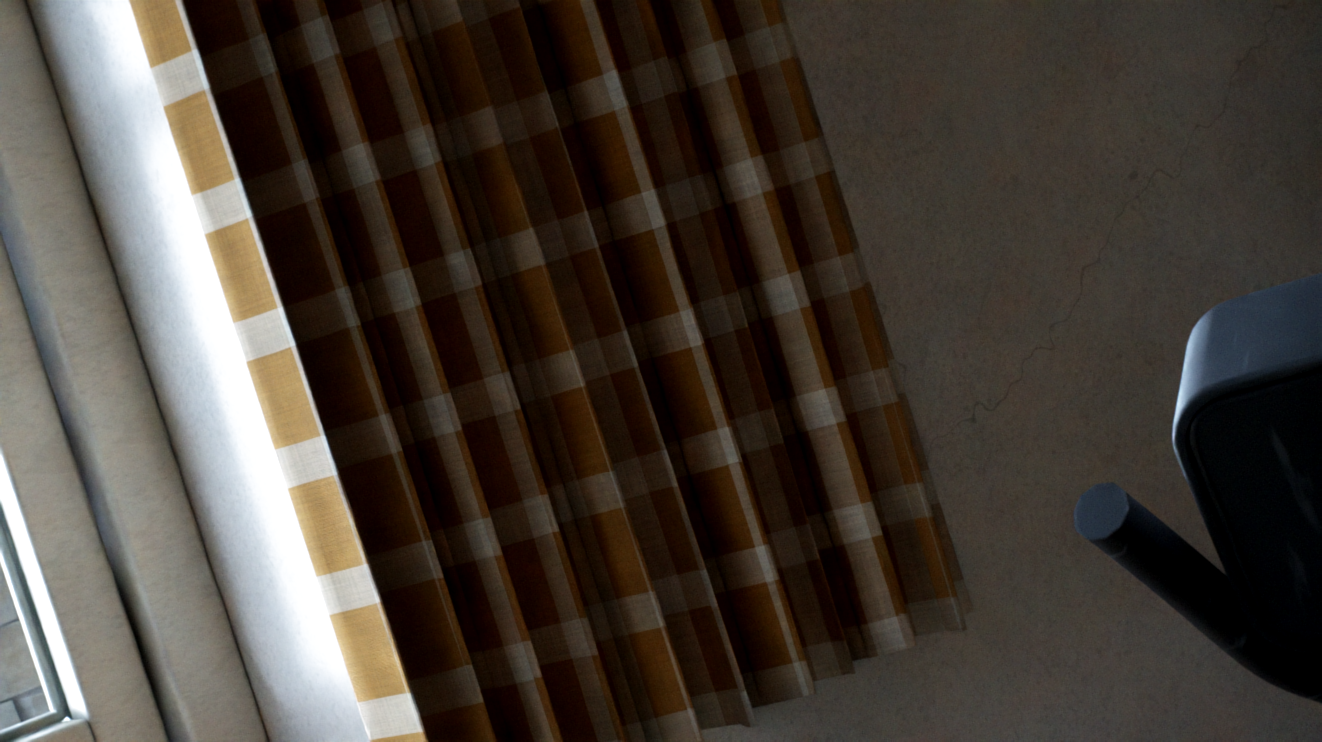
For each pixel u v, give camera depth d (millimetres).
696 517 1546
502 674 1459
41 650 1711
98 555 1709
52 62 1705
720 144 1566
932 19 1799
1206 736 1849
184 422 1703
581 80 1523
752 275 1573
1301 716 1894
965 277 1789
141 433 1711
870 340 1582
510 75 1507
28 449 1694
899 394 1623
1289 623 447
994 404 1789
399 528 1430
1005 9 1832
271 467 1640
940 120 1793
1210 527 442
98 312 1705
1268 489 436
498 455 1474
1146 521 437
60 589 1694
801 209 1587
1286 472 434
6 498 1697
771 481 1561
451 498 1452
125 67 1641
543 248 1517
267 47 1413
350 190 1443
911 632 1569
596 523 1494
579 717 1486
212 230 1406
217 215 1403
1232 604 455
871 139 1763
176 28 1392
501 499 1478
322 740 1683
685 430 1536
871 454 1597
